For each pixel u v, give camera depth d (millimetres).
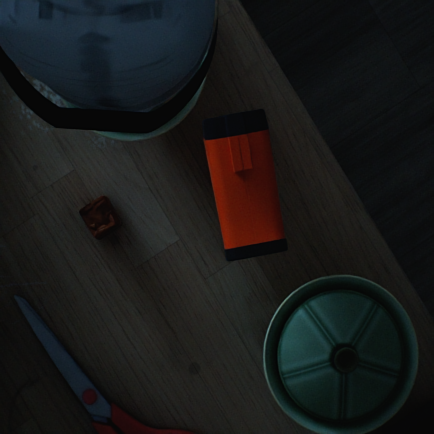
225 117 801
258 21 1864
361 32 1868
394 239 1864
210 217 957
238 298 957
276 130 960
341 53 1867
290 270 958
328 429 897
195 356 955
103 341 953
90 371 953
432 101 1870
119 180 956
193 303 956
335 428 898
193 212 957
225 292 957
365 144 1866
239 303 957
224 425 955
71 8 372
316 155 960
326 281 898
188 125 958
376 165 1865
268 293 958
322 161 961
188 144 958
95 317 954
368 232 961
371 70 1868
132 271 955
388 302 900
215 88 959
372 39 1869
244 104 960
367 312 891
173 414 954
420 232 1866
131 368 954
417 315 960
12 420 950
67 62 383
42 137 955
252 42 961
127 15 374
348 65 1867
